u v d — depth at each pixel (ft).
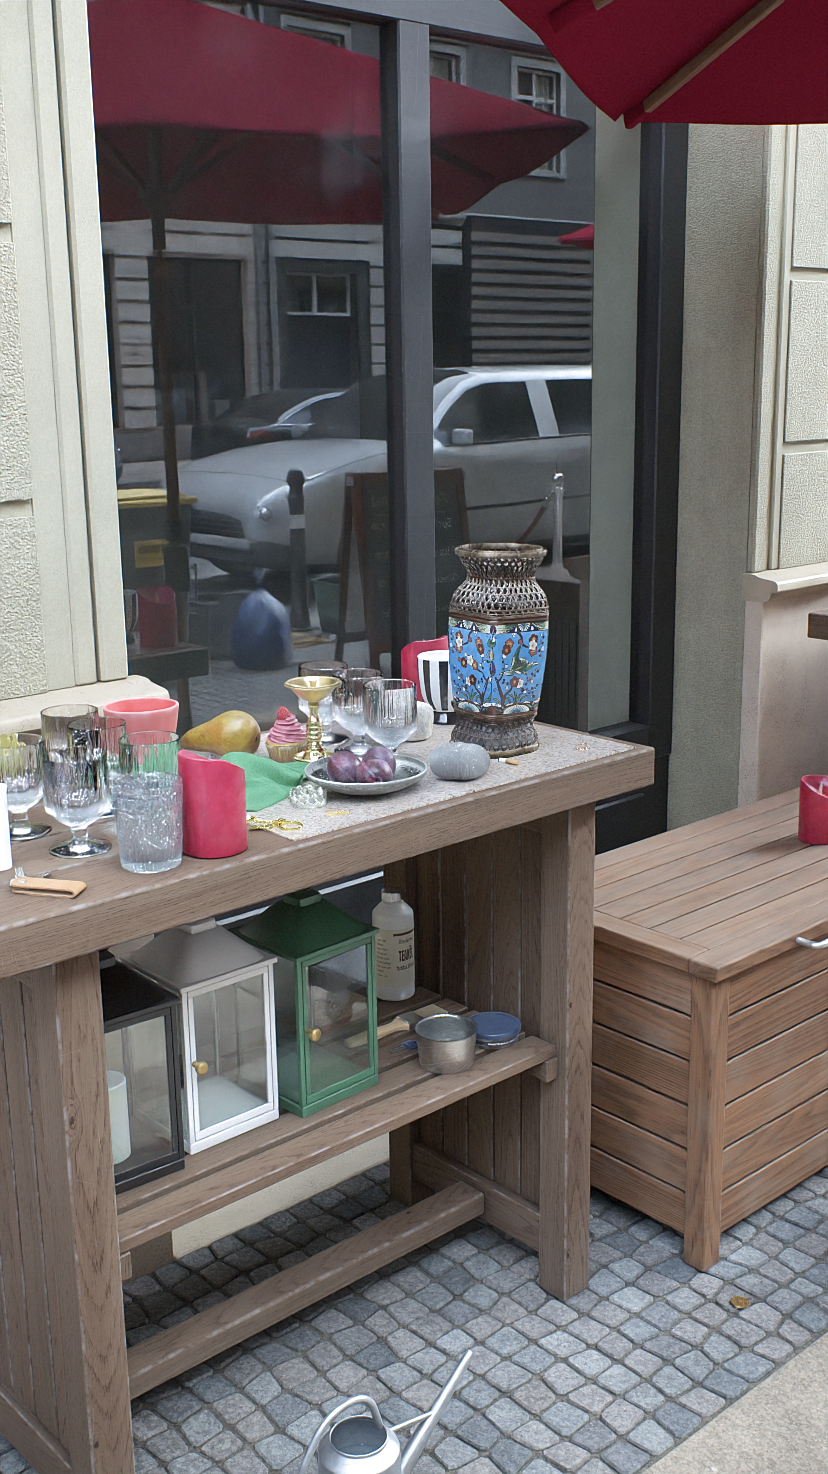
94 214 7.098
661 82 9.887
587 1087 7.749
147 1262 8.264
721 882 8.963
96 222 7.112
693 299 11.135
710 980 7.724
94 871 5.708
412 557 9.813
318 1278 7.552
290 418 15.161
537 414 13.841
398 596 9.908
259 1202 8.938
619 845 11.782
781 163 10.613
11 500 7.057
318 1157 6.641
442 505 15.025
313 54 14.607
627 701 12.307
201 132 13.925
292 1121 6.905
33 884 5.468
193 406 14.369
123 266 13.620
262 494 15.088
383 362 15.326
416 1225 8.001
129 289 13.700
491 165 13.744
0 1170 6.324
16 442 7.021
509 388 14.053
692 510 11.474
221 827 5.802
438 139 14.196
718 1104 7.983
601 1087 8.551
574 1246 7.908
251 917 9.397
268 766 6.764
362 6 8.801
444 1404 6.638
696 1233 8.157
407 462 9.644
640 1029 8.240
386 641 16.056
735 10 9.090
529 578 7.176
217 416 14.571
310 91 14.657
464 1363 6.704
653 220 10.927
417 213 9.352
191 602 14.734
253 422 14.866
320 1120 6.916
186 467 14.432
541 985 7.647
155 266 13.839
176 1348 7.023
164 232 13.842
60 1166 5.713
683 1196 8.210
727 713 11.554
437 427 14.885
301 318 15.043
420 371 9.588
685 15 8.403
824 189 10.924
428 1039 7.306
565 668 14.126
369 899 10.057
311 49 14.582
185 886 5.641
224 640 15.078
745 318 10.822
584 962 7.556
